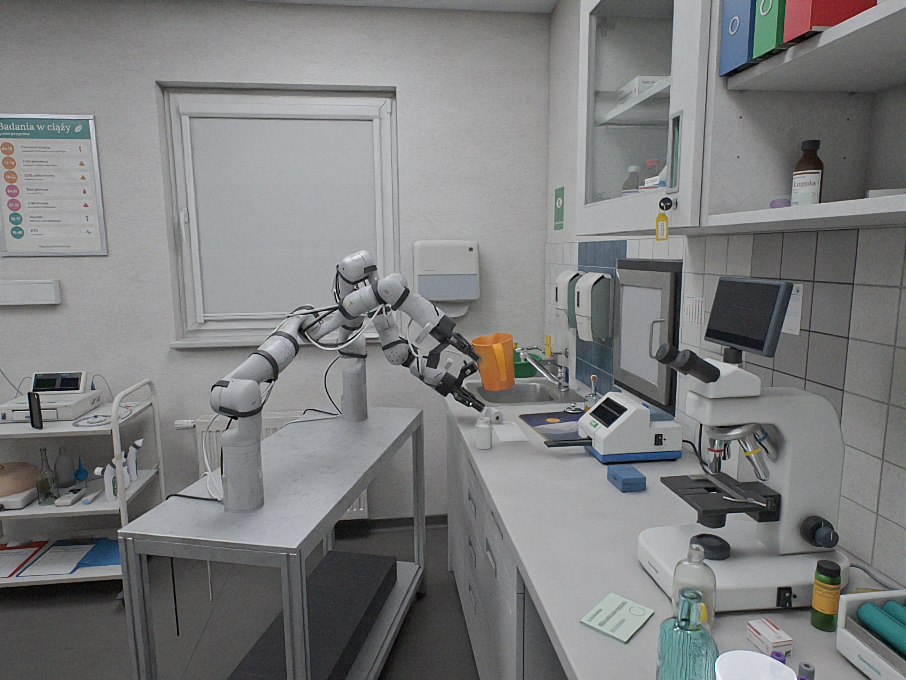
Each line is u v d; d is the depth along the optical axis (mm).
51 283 2717
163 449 2942
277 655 1802
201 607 2475
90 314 2804
